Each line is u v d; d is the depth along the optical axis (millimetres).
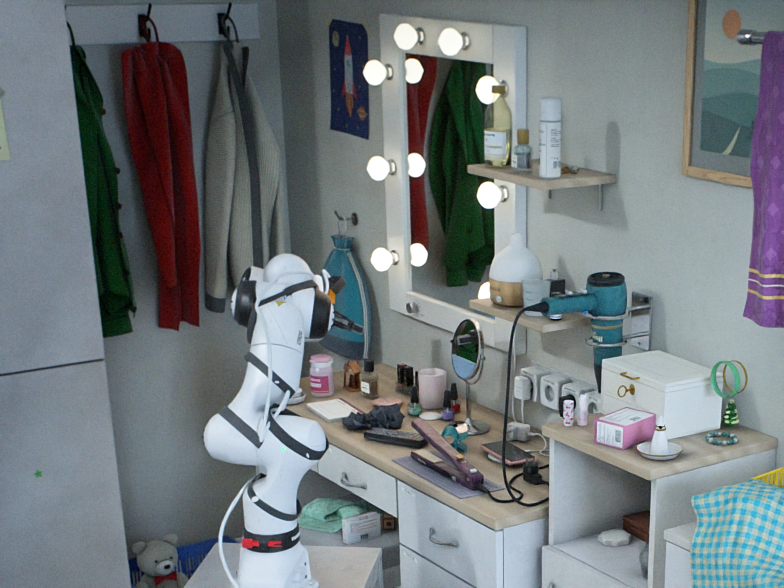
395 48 3814
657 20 3071
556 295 3147
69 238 3660
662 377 3037
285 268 3238
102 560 3995
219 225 4329
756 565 2659
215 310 4458
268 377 3023
